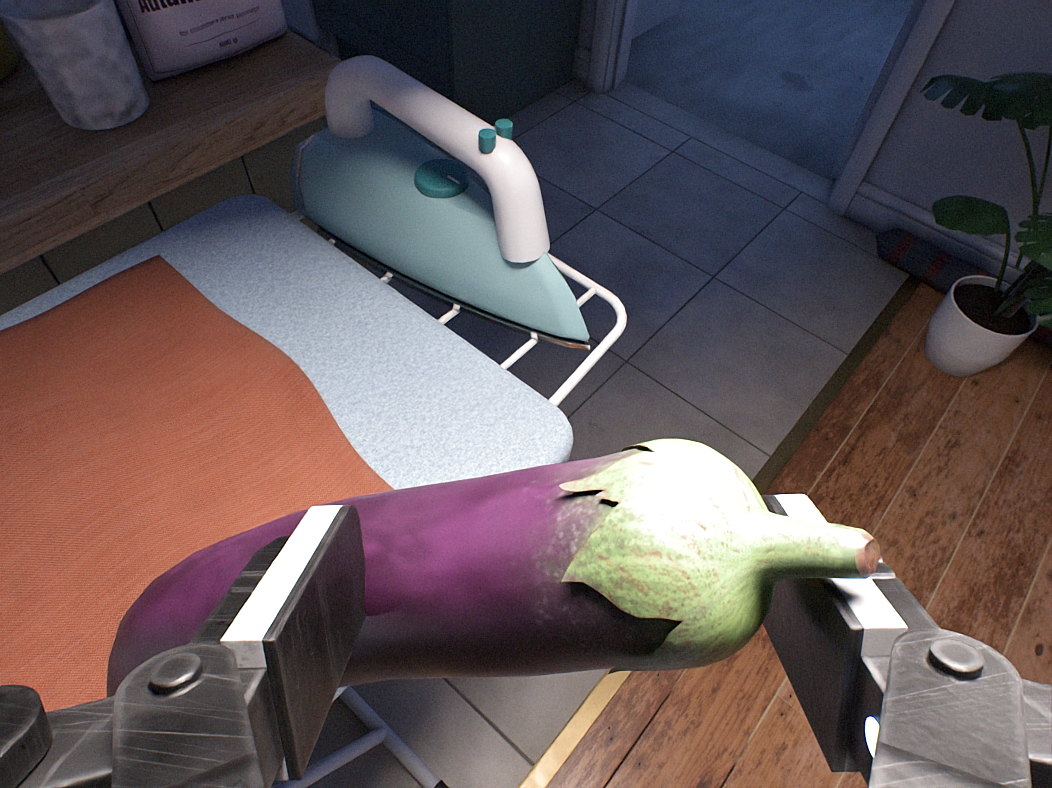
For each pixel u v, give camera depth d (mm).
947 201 1427
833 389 1636
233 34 633
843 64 2583
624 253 1882
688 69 2493
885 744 59
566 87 2371
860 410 1606
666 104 2344
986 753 63
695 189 2071
